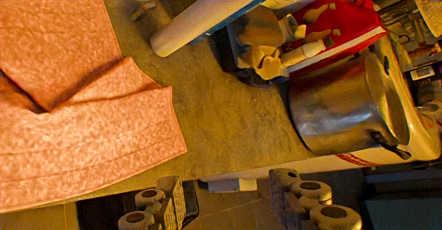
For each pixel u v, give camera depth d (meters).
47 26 0.532
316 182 0.128
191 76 0.748
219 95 0.797
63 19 0.557
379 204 3.200
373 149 1.154
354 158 1.230
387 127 0.823
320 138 0.957
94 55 0.577
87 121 0.490
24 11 0.512
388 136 0.843
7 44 0.459
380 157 1.175
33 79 0.462
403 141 0.887
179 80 0.716
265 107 0.927
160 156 0.604
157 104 0.628
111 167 0.527
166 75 0.693
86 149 0.495
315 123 0.949
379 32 0.799
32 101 0.462
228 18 0.682
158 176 0.591
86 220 1.381
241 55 0.808
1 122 0.426
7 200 0.412
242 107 0.848
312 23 0.917
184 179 0.631
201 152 0.688
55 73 0.496
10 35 0.468
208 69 0.802
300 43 0.949
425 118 1.156
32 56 0.478
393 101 0.975
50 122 0.444
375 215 3.226
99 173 0.509
